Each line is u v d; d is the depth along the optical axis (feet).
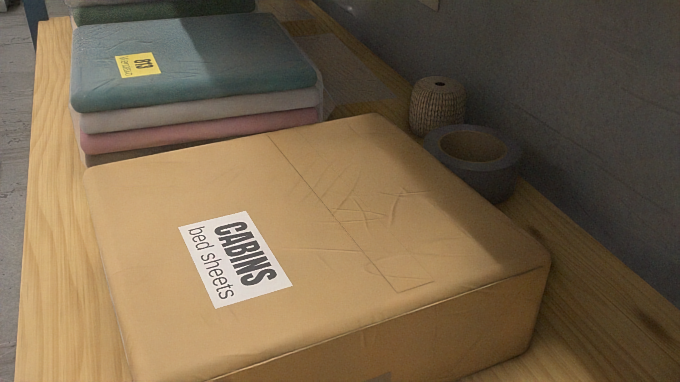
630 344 1.777
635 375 1.681
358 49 3.765
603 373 1.685
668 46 1.943
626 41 2.095
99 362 1.679
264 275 1.440
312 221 1.628
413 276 1.449
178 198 1.706
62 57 3.549
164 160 1.878
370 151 1.952
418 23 3.440
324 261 1.491
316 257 1.503
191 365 1.217
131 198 1.701
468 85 3.070
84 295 1.898
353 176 1.823
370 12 4.018
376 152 1.948
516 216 2.305
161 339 1.269
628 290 1.972
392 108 3.071
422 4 3.360
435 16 3.253
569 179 2.490
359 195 1.738
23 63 5.372
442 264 1.491
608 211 2.316
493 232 1.605
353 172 1.842
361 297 1.387
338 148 1.964
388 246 1.542
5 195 3.647
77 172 2.500
